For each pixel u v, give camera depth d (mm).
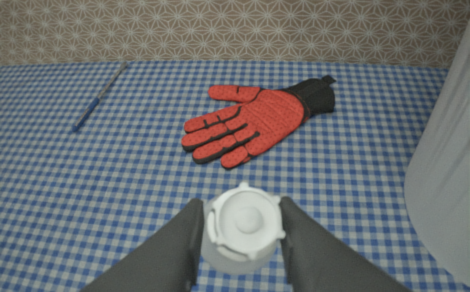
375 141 498
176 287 82
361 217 421
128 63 679
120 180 490
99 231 438
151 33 626
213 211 112
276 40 607
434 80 577
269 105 523
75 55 687
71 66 694
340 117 535
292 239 102
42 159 529
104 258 413
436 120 341
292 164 484
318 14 555
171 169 496
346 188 451
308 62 633
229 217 105
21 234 442
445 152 316
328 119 535
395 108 539
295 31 587
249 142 492
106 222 446
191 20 595
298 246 97
